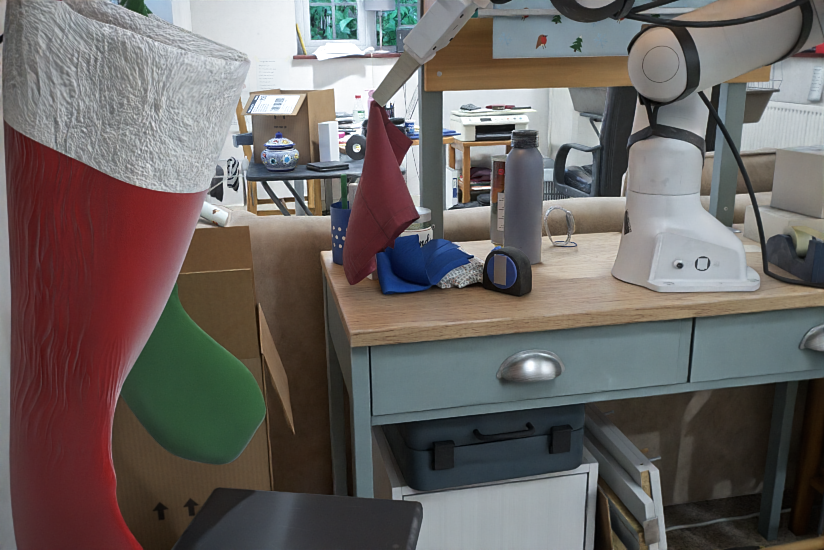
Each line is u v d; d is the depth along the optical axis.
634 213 1.225
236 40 4.984
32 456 0.505
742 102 1.522
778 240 1.309
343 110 5.236
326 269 1.355
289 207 5.327
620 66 1.440
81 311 0.465
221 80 0.442
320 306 1.522
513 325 1.100
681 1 1.321
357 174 2.438
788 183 1.445
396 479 1.314
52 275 0.465
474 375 1.132
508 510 1.346
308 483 1.640
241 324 1.039
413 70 1.064
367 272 1.161
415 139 4.070
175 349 0.892
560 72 1.421
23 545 0.537
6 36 0.441
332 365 1.488
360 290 1.227
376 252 1.132
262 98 2.567
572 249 1.447
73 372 0.479
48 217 0.456
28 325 0.484
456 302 1.163
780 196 1.467
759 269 1.303
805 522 1.835
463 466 1.276
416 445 1.251
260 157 2.650
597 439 1.563
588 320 1.122
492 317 1.097
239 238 1.244
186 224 0.474
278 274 1.486
